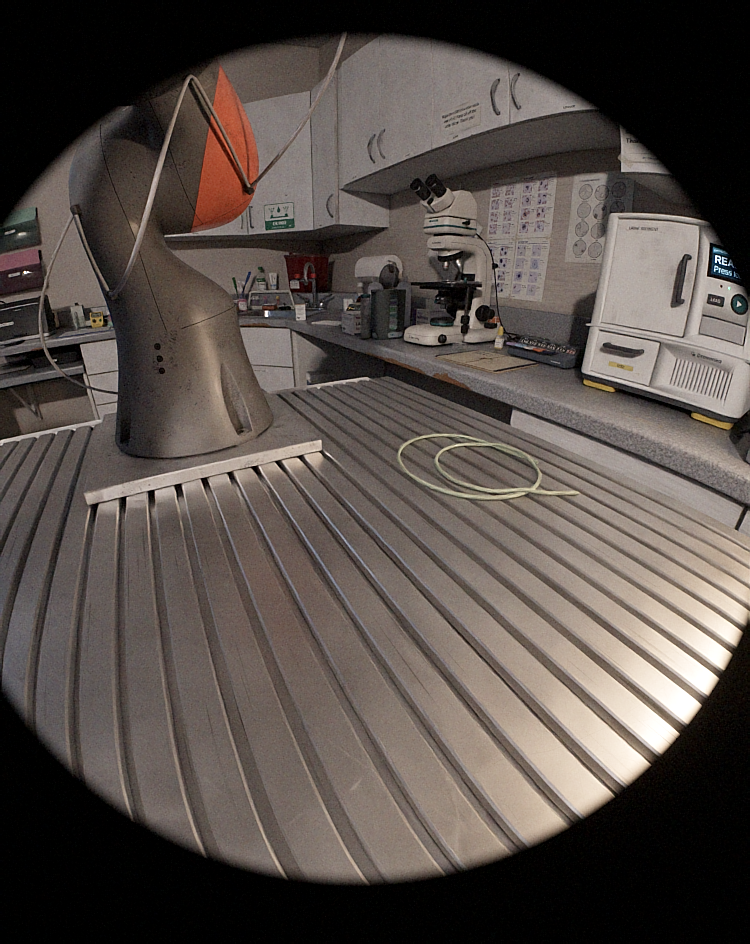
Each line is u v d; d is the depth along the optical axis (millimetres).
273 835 158
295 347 1971
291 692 222
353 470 480
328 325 1625
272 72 2013
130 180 359
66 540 348
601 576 304
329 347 2058
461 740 193
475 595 298
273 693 220
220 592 295
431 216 1040
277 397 764
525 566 328
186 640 253
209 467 461
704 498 484
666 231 532
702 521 366
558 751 183
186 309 438
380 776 179
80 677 220
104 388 1851
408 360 1031
